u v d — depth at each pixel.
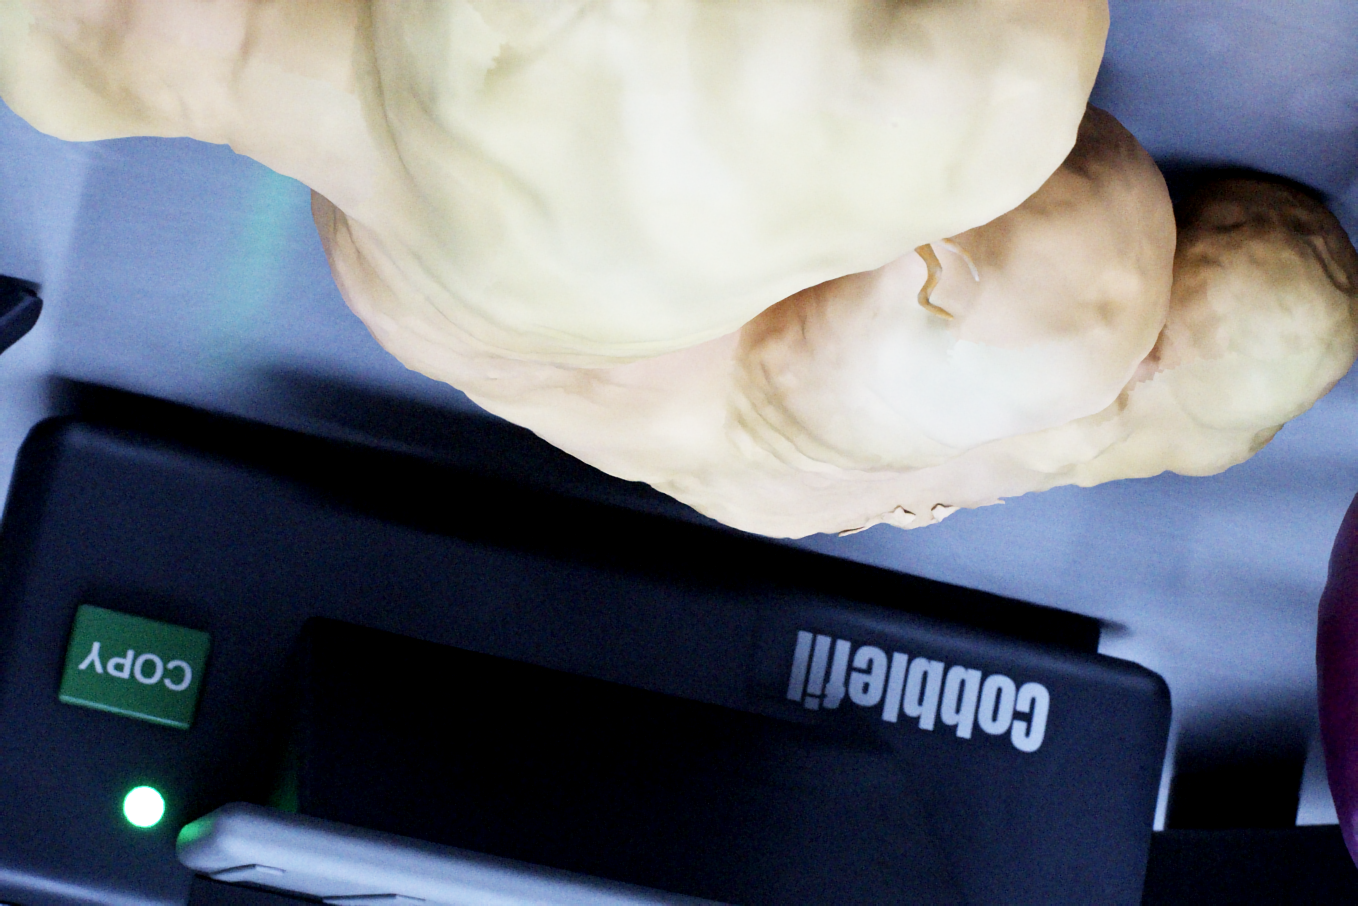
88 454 0.416
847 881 0.382
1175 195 0.246
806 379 0.219
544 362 0.210
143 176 0.306
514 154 0.179
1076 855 0.443
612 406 0.224
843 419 0.220
